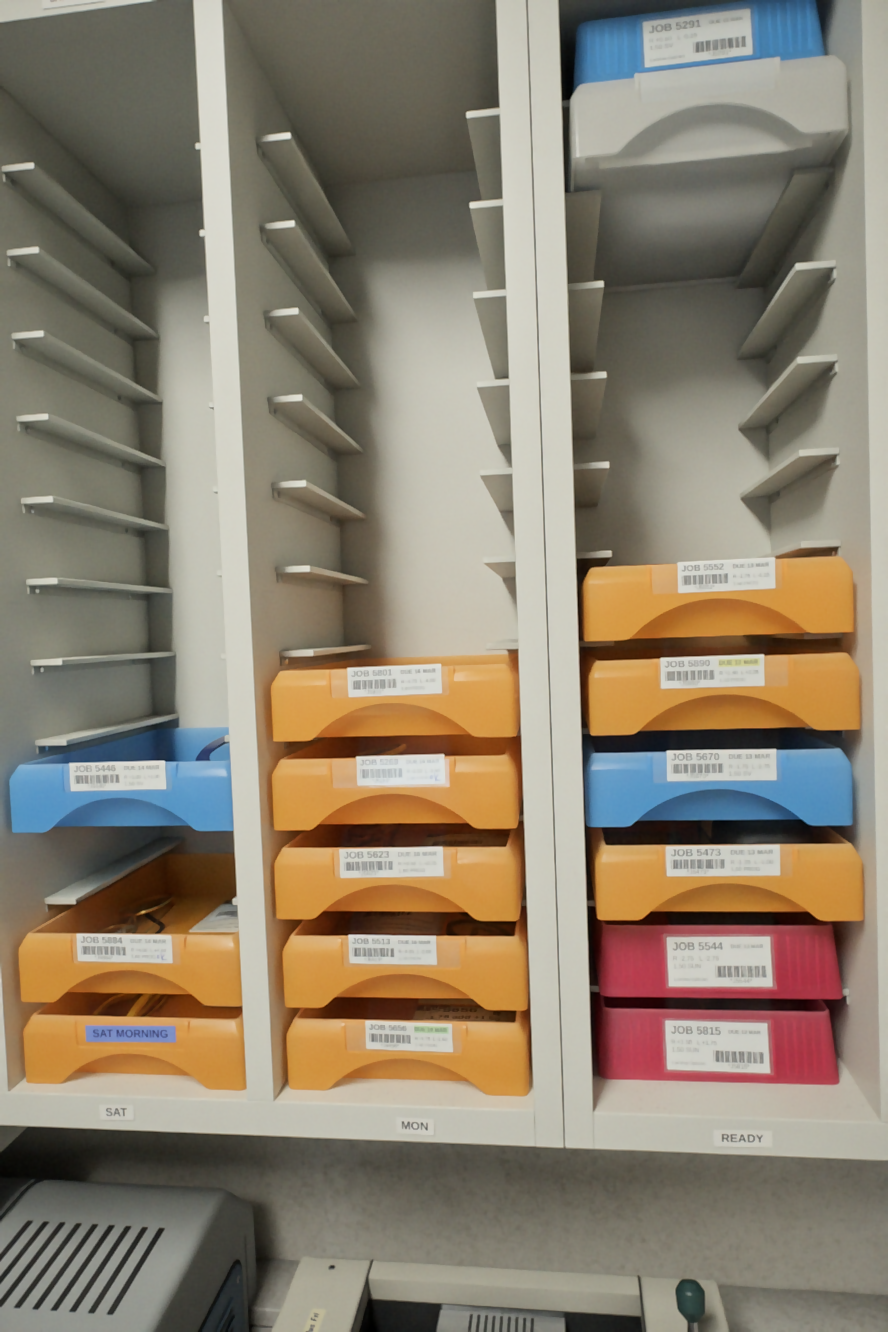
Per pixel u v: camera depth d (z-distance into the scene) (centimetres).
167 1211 77.2
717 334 79.1
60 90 67.1
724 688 56.7
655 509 80.5
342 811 62.1
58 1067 64.1
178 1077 64.6
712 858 57.5
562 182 55.2
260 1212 91.0
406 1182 88.7
